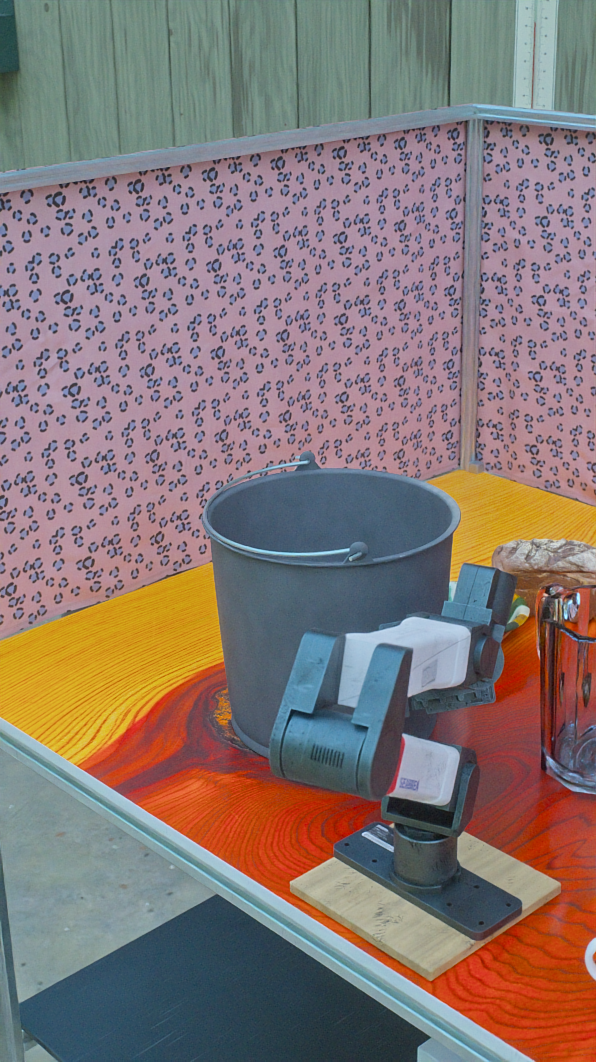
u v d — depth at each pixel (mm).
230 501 1794
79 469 2055
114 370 2046
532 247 2394
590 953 1313
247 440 2260
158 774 1712
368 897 1470
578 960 1397
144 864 2941
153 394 2109
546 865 1536
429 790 1381
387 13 2832
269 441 2284
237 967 2289
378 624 1637
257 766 1724
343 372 2363
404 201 2347
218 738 1784
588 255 2320
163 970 2286
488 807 1637
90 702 1871
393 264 2367
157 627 2063
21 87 3751
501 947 1417
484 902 1443
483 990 1361
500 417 2550
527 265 2410
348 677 1254
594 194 2280
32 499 2020
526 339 2453
